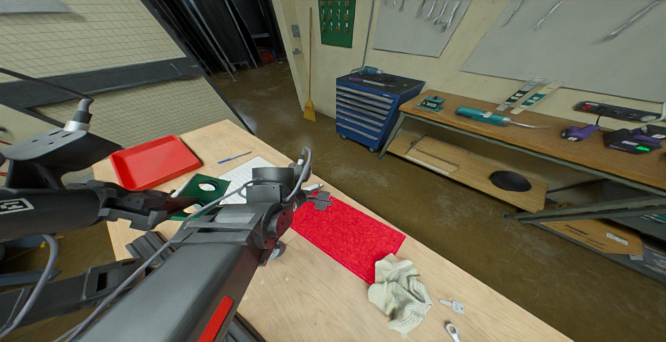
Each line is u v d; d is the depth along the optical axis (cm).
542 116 97.4
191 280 8.3
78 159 12.7
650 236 114.2
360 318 31.1
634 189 100.8
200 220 12.6
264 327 30.3
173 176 55.0
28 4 74.3
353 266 36.9
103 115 116.0
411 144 157.3
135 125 131.5
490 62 96.2
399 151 158.2
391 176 165.1
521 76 92.8
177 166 60.2
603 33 68.6
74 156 12.4
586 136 75.6
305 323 30.6
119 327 6.5
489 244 118.3
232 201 49.2
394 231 42.5
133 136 135.6
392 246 39.9
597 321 89.5
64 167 12.3
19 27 77.9
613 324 88.6
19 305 17.8
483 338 29.1
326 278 35.6
